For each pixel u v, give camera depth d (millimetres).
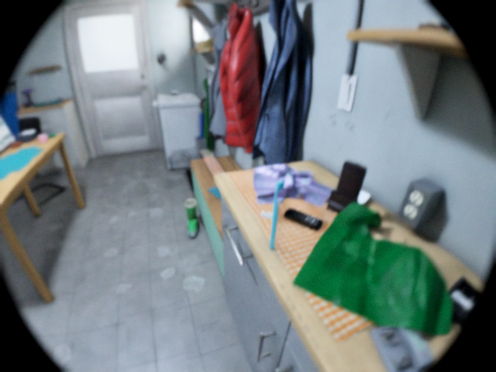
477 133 406
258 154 1159
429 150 522
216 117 1759
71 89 2718
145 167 3006
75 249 1667
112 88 2954
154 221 2015
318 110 903
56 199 2274
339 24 709
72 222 1953
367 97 672
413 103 495
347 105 749
